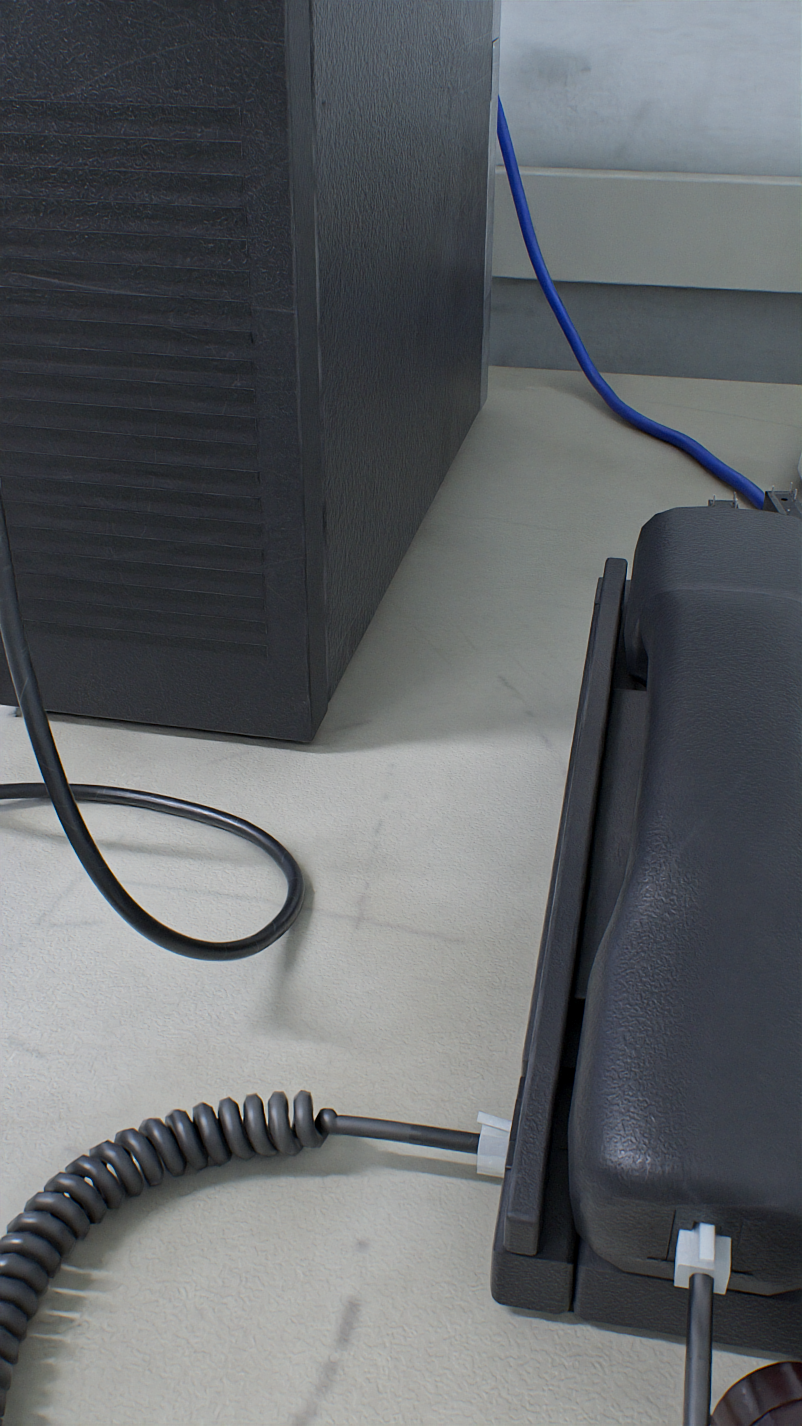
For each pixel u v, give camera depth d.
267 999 0.307
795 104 0.660
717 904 0.241
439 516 0.536
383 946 0.322
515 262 0.702
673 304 0.717
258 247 0.323
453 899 0.337
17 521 0.374
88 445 0.358
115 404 0.350
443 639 0.450
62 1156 0.270
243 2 0.297
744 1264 0.218
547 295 0.665
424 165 0.449
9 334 0.347
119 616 0.381
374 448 0.424
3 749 0.394
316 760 0.389
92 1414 0.225
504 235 0.697
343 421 0.383
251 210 0.319
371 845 0.356
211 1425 0.223
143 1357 0.233
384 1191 0.263
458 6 0.474
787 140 0.669
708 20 0.650
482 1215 0.258
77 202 0.326
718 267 0.684
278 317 0.330
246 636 0.376
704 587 0.312
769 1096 0.216
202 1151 0.261
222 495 0.356
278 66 0.302
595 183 0.676
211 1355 0.234
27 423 0.358
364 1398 0.227
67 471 0.363
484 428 0.620
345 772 0.384
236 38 0.301
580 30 0.663
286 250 0.322
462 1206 0.260
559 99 0.679
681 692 0.280
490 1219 0.257
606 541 0.516
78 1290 0.244
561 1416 0.225
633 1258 0.223
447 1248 0.252
